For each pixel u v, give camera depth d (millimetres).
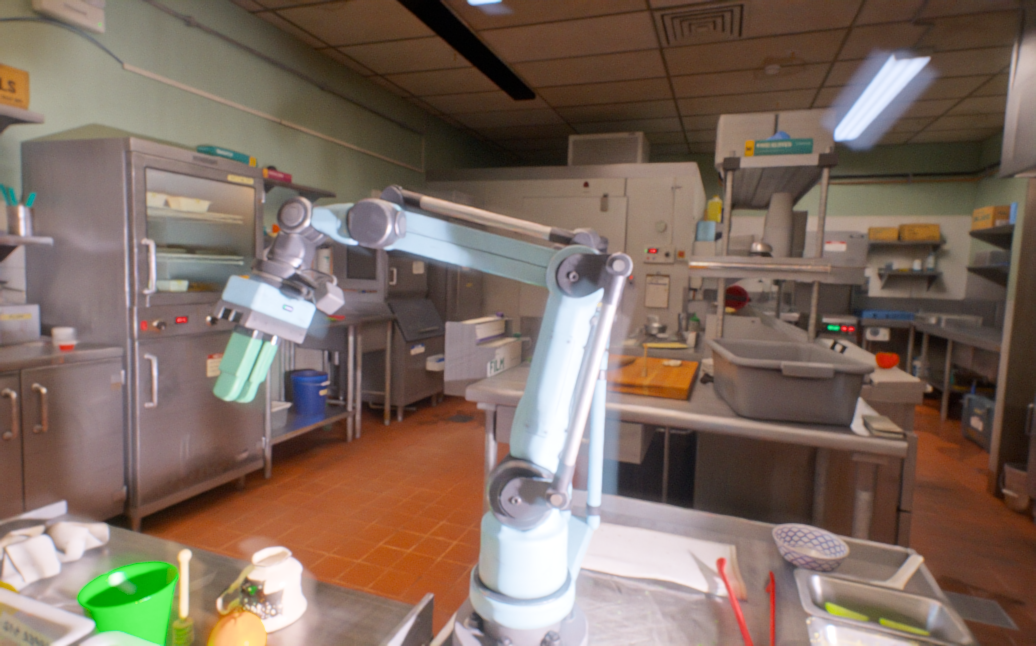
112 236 2439
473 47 3987
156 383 2475
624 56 4239
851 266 6307
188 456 2707
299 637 666
